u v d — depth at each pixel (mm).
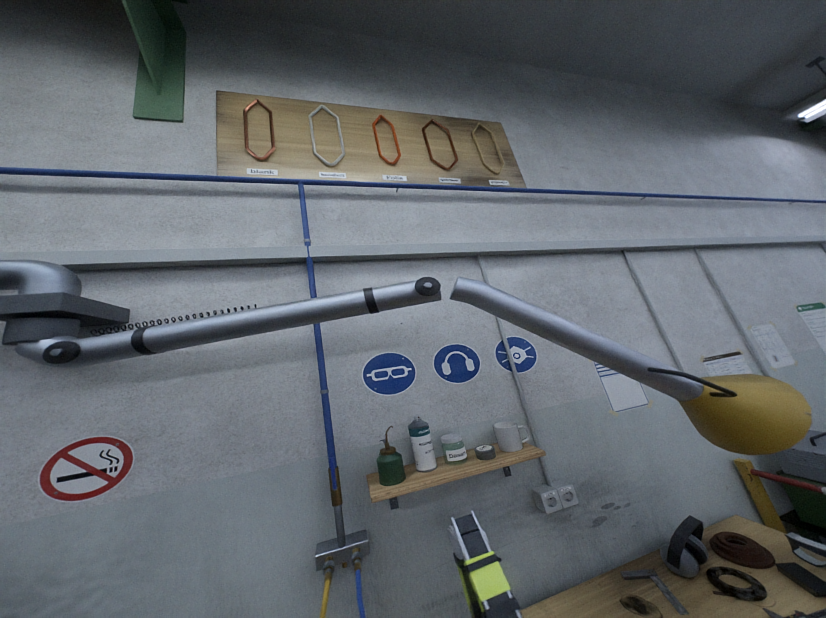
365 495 902
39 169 941
